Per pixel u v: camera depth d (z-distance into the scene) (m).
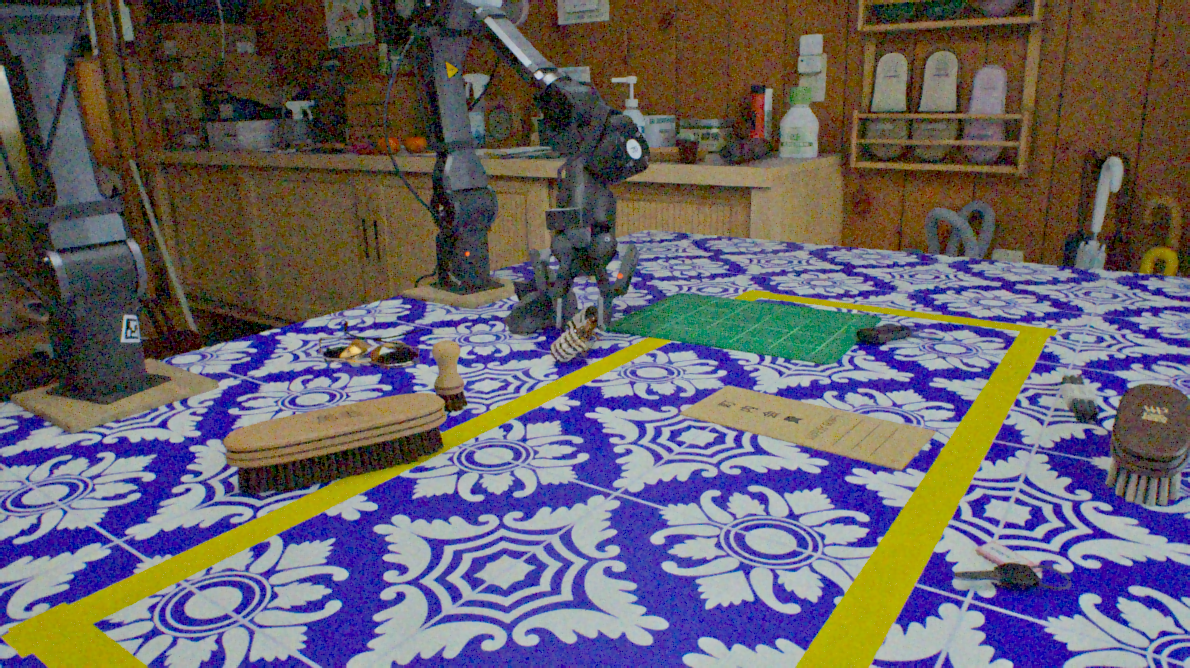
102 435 0.729
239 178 2.891
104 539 0.550
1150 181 1.704
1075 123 1.759
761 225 1.752
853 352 0.912
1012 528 0.537
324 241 2.703
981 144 1.813
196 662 0.425
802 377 0.836
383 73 2.778
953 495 0.583
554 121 0.999
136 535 0.555
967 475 0.613
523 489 0.611
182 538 0.550
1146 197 1.715
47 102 0.750
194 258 3.286
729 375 0.848
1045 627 0.436
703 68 2.242
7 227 4.057
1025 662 0.410
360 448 0.645
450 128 1.156
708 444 0.682
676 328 1.015
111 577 0.505
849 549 0.519
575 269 0.974
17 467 0.666
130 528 0.565
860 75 2.002
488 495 0.603
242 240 3.043
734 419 0.728
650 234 1.724
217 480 0.636
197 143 3.180
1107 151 1.737
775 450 0.667
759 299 1.158
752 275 1.312
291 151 2.792
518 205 2.166
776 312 1.078
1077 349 0.902
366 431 0.635
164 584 0.496
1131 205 1.739
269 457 0.604
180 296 3.061
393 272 2.532
